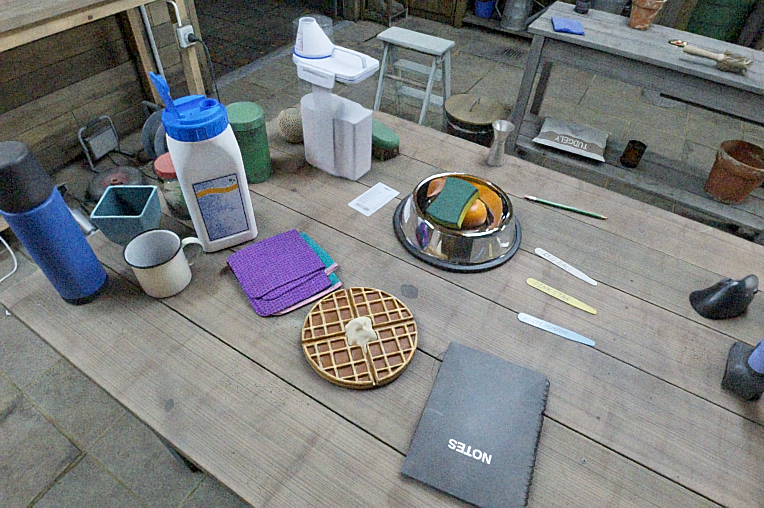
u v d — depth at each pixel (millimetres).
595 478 550
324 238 832
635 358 677
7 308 690
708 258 842
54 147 2165
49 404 1387
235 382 621
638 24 1767
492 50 3624
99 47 2157
